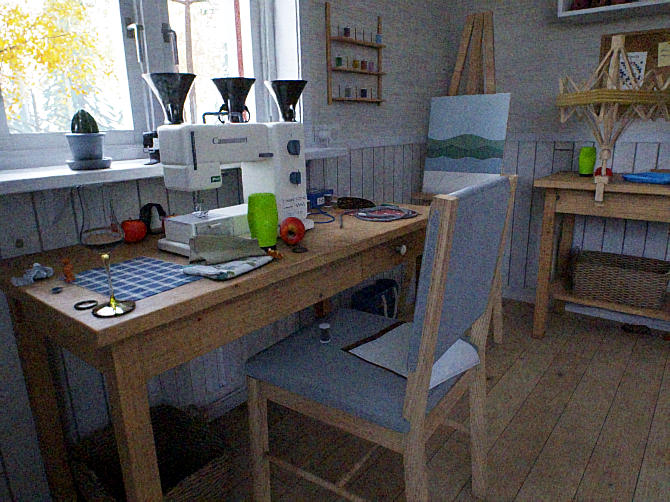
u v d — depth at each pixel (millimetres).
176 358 891
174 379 1492
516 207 2714
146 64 1488
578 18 2184
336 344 1248
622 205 1959
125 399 814
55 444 1209
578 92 1800
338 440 1609
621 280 2126
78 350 926
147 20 1459
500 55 2587
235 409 1799
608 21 2241
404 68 2415
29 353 1130
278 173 1233
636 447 1527
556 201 2121
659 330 2366
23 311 1100
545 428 1640
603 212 2010
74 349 939
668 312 2037
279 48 1863
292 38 1812
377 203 1736
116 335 737
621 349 2183
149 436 863
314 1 1844
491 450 1538
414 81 2508
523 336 2346
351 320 1392
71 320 764
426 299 851
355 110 2149
